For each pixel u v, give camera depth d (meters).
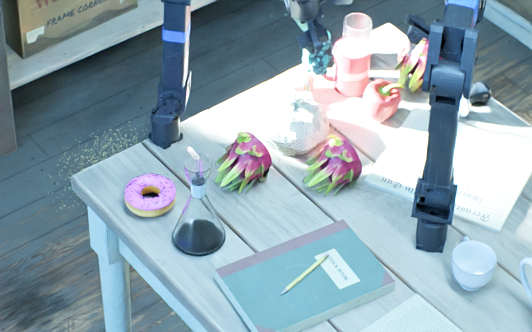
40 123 4.257
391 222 2.716
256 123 2.881
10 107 4.057
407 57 3.035
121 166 2.827
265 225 2.701
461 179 2.804
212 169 2.826
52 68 4.140
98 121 4.270
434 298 2.560
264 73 4.477
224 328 2.491
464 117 2.974
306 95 2.902
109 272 2.900
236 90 4.405
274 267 2.580
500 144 2.892
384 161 2.842
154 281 2.762
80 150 4.162
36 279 3.744
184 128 2.925
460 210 2.732
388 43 3.178
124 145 4.185
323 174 2.744
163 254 2.633
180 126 2.930
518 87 4.450
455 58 2.429
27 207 3.963
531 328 2.507
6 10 4.117
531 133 2.937
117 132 4.231
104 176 2.802
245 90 4.406
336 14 4.744
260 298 2.518
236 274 2.564
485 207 2.740
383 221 2.718
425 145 2.884
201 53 4.554
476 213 2.726
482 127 2.950
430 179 2.577
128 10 4.353
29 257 3.808
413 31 2.725
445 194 2.584
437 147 2.518
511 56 4.580
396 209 2.745
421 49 3.010
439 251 2.650
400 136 2.905
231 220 2.710
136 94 4.378
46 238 3.867
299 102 2.872
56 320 3.630
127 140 4.203
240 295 2.523
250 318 2.480
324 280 2.557
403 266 2.623
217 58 4.534
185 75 2.783
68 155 4.143
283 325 2.468
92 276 3.757
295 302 2.512
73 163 4.116
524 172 2.825
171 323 3.632
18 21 4.077
